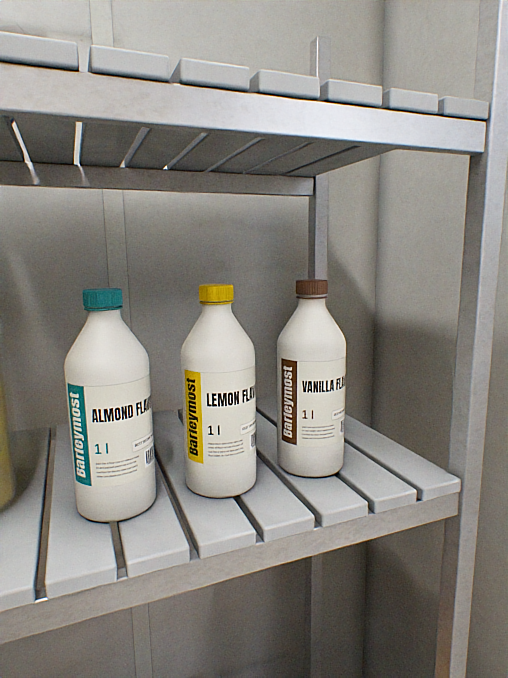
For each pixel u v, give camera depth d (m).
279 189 0.795
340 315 0.993
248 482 0.518
